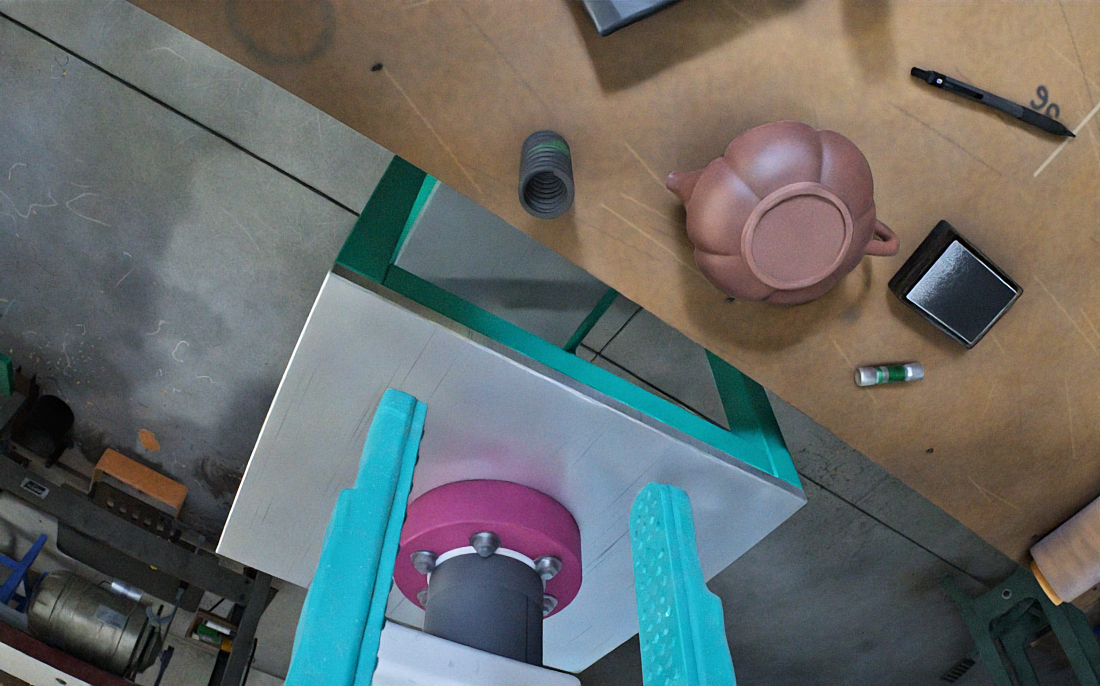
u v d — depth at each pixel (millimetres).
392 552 122
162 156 1214
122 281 1394
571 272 1018
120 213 1288
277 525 584
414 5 309
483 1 308
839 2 302
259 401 1614
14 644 1040
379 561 119
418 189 580
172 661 2367
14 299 1420
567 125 349
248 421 1657
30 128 1154
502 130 351
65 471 1706
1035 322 422
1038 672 2847
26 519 1998
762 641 2355
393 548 123
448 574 509
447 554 525
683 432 525
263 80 1131
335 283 426
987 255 390
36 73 1084
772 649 2401
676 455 521
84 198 1262
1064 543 550
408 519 541
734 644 2360
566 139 354
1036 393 465
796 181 293
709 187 311
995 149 345
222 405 1625
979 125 337
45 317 1455
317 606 106
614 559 606
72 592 1204
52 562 2162
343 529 121
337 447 519
